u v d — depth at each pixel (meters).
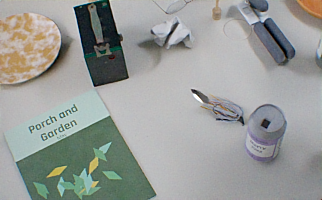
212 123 0.958
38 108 1.002
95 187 0.896
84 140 0.950
